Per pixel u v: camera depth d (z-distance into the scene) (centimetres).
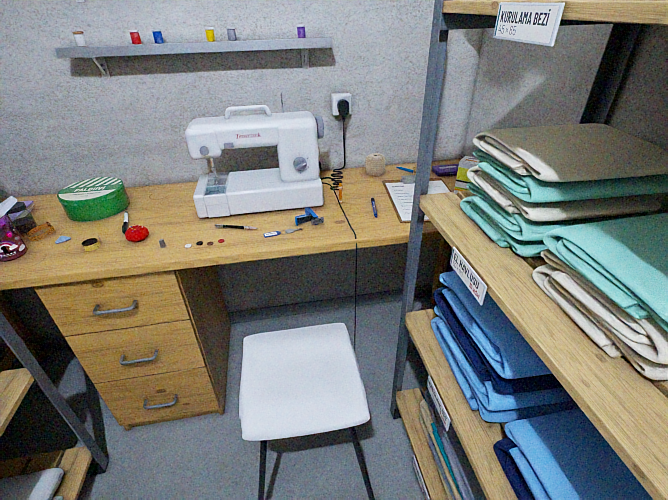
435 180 137.6
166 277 102.8
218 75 123.8
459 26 70.4
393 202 123.4
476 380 84.3
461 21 69.9
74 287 99.4
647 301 44.2
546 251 60.3
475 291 66.3
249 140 109.1
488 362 78.2
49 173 131.3
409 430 124.8
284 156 113.1
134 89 121.7
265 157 142.0
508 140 69.6
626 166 61.8
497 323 77.9
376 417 141.8
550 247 57.8
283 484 122.7
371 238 105.8
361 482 122.8
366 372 158.9
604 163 61.9
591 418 44.1
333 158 147.1
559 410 84.2
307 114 112.7
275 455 130.6
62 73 115.8
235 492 121.0
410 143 149.5
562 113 100.2
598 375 47.6
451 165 145.5
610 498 61.8
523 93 114.5
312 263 173.8
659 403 44.2
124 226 111.4
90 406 147.9
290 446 133.2
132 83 120.6
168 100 125.2
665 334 44.2
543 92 106.2
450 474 105.7
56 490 111.4
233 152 138.8
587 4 38.1
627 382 46.6
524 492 70.4
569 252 55.1
